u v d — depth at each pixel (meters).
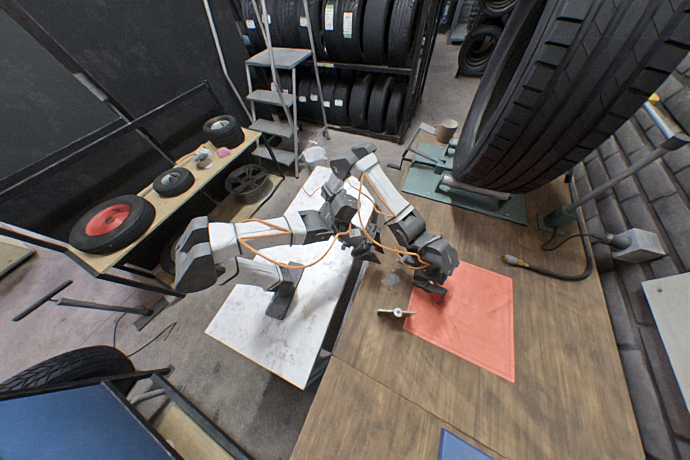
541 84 0.339
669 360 0.420
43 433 0.637
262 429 1.088
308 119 2.779
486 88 0.749
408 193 0.846
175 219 1.739
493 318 0.557
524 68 0.350
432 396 0.474
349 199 0.477
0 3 0.911
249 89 1.929
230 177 1.997
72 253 1.125
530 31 0.654
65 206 1.158
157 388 1.226
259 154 2.154
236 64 1.799
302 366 0.562
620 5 0.281
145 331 1.421
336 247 0.771
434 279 0.505
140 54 1.240
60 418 0.701
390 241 0.721
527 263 0.640
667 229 0.494
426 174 0.890
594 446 0.412
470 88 3.161
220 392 1.193
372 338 0.551
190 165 1.523
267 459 1.023
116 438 0.732
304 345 0.591
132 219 1.109
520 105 0.371
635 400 0.449
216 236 0.341
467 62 3.361
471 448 0.404
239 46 1.774
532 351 0.510
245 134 1.724
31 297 1.636
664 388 0.414
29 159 1.005
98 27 1.068
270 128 1.992
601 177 0.720
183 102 1.523
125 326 1.451
